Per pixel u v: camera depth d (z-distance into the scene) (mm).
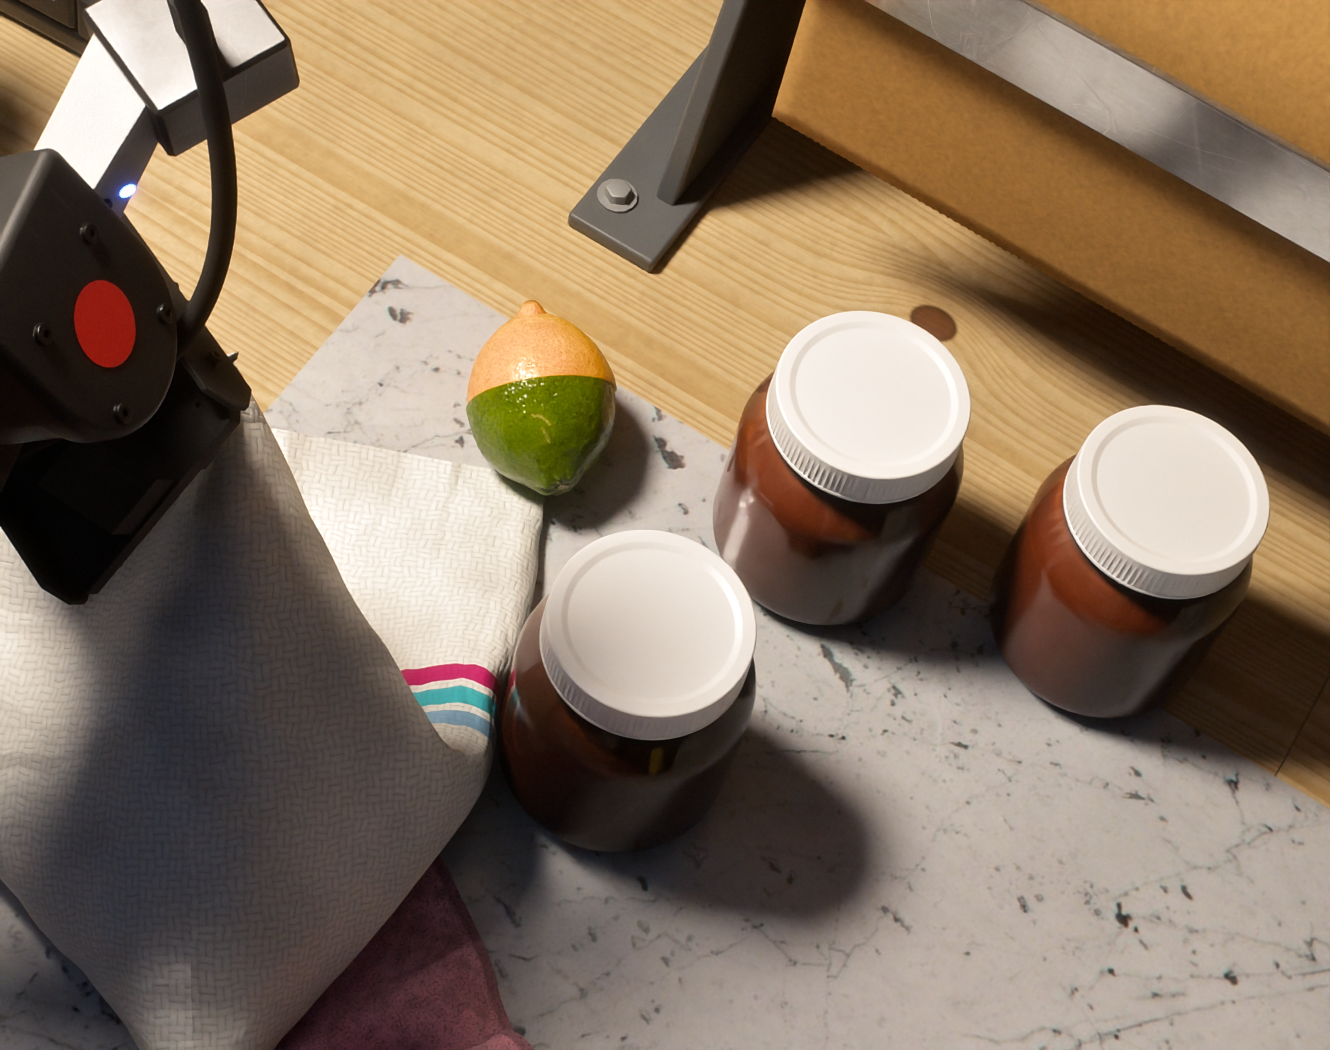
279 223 1125
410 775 925
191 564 895
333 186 1138
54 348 716
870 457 979
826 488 986
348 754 910
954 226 1178
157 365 749
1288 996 1020
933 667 1067
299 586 900
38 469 812
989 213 1056
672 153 1133
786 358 994
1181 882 1037
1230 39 937
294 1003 921
